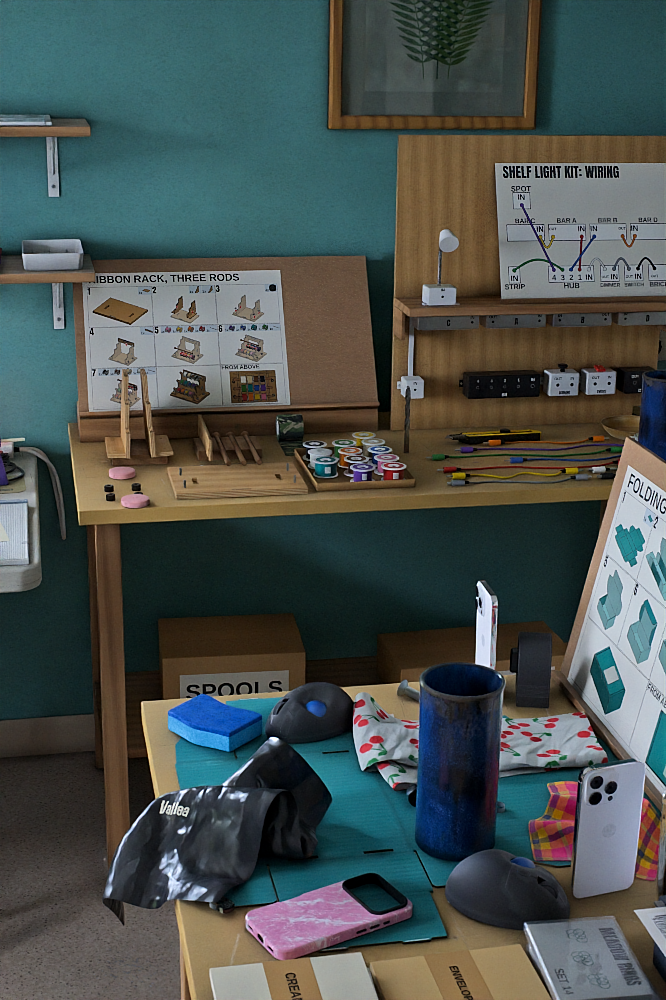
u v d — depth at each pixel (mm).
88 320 3098
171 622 3266
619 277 3125
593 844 1476
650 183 3140
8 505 2834
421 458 3006
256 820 1531
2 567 2544
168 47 3064
